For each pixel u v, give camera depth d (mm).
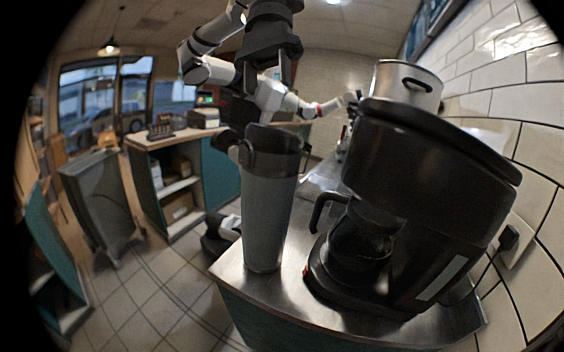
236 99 664
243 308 285
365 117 163
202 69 281
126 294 584
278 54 209
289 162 191
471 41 235
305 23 1921
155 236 1151
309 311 239
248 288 253
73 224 586
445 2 221
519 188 147
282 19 178
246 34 188
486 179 106
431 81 294
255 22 176
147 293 698
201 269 1073
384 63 345
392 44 1906
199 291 910
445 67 501
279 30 174
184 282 920
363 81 3104
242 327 389
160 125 834
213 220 1140
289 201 227
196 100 1234
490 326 107
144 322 515
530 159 115
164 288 803
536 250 77
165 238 1144
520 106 120
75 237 525
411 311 205
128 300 560
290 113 2802
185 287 890
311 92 3575
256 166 184
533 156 105
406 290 203
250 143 172
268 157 178
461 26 256
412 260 229
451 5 201
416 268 205
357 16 1415
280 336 306
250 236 237
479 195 114
